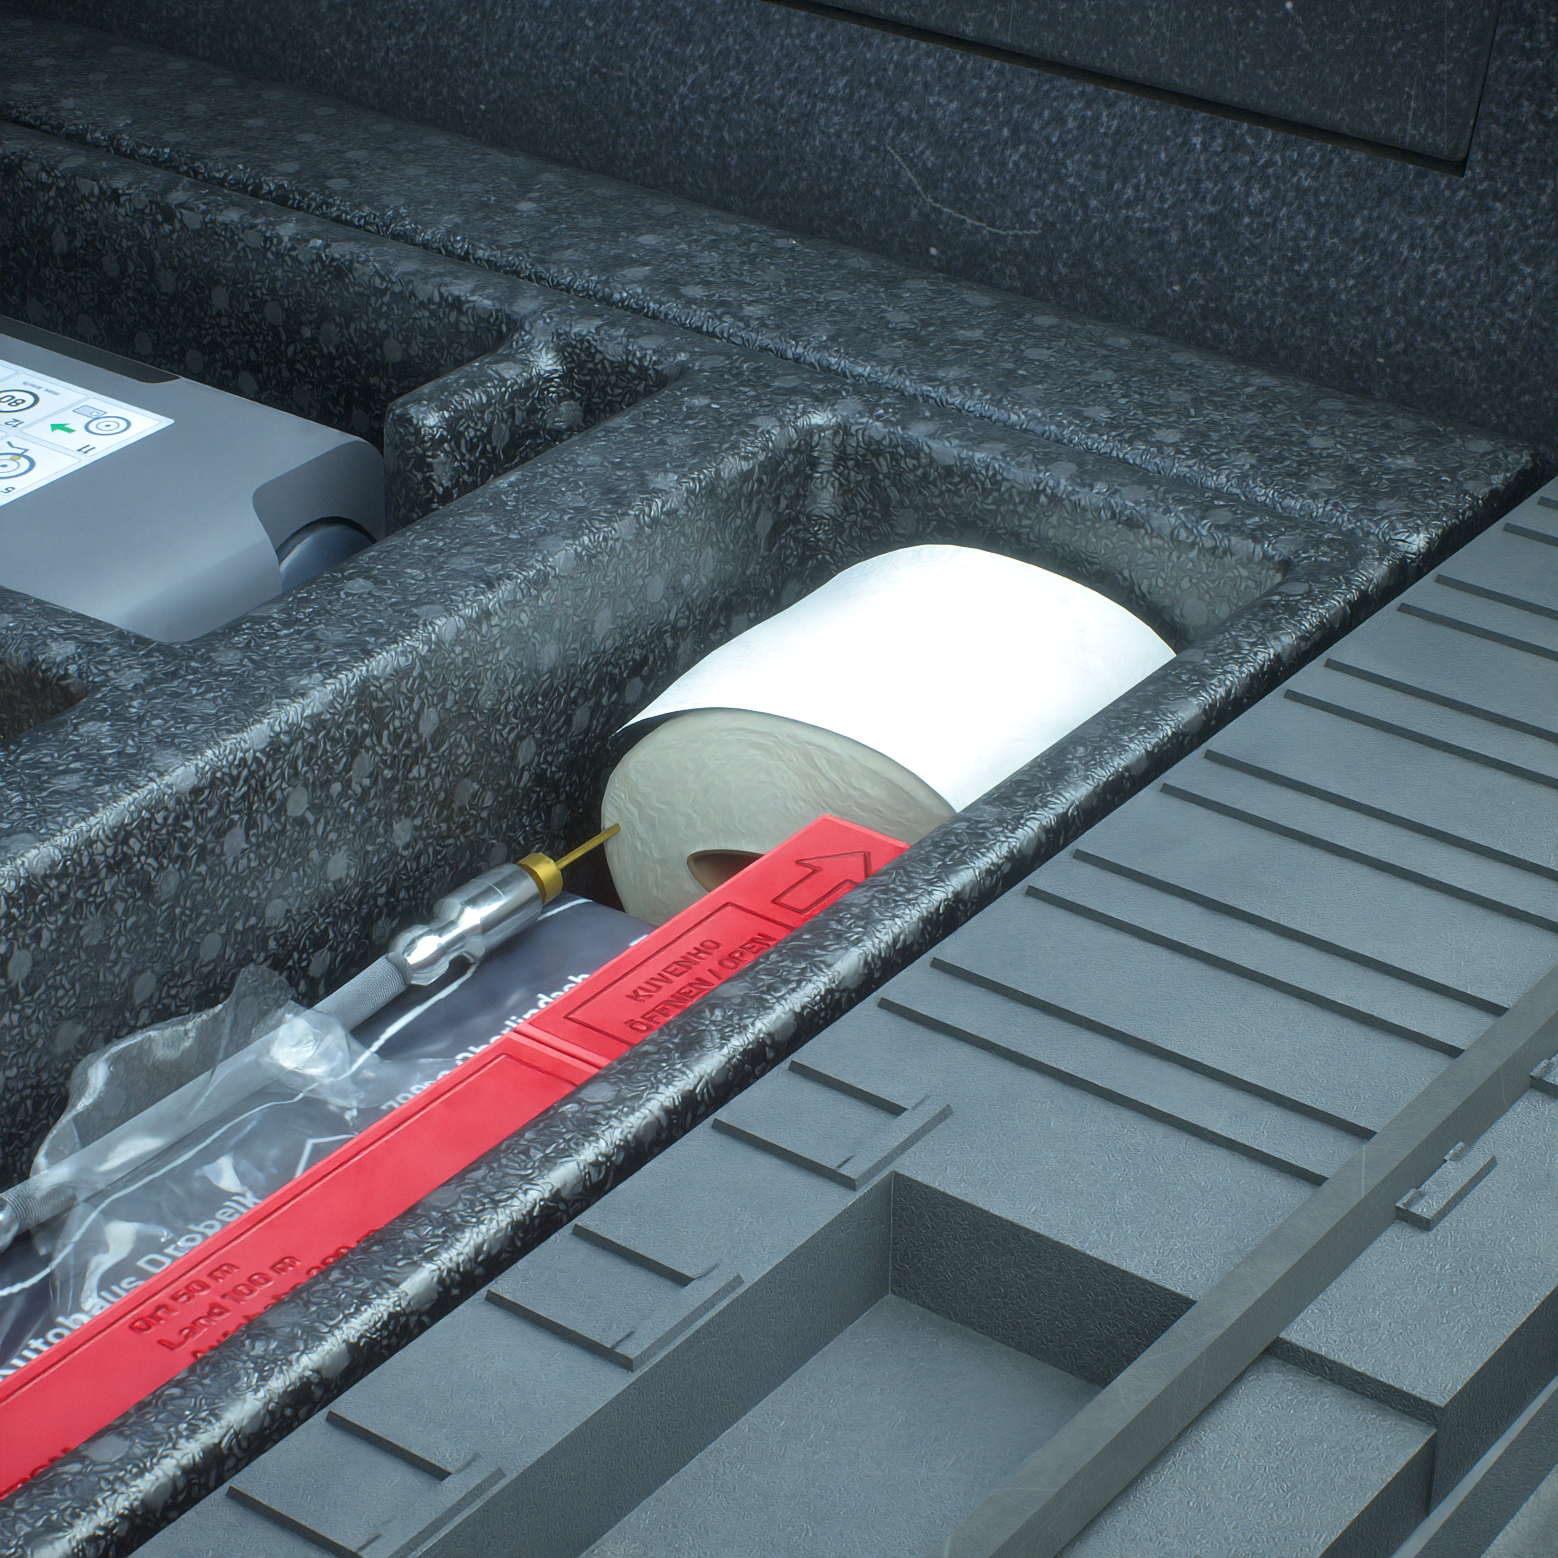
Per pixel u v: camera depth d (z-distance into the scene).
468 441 1.059
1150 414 1.030
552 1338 0.681
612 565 0.975
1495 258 1.029
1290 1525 0.646
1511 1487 0.632
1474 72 1.032
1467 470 1.002
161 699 0.893
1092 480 0.994
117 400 1.104
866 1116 0.739
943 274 1.111
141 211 1.161
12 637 0.919
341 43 1.235
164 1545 0.634
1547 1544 0.617
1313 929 0.792
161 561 1.025
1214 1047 0.755
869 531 1.036
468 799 0.953
